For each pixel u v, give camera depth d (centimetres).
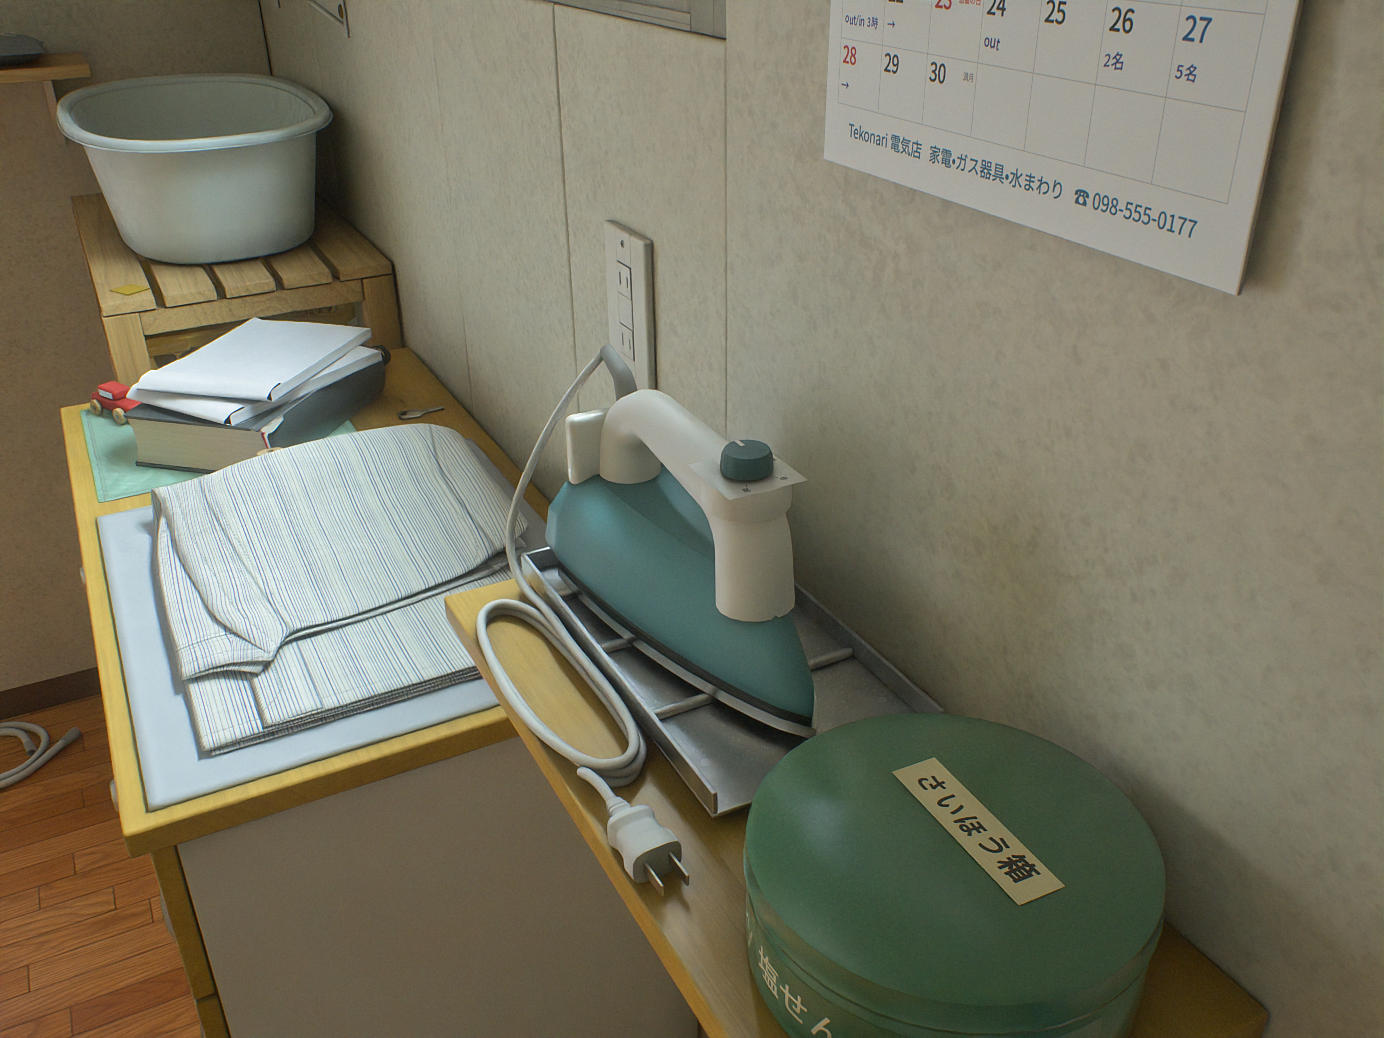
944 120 53.1
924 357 59.7
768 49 65.9
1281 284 41.0
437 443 115.4
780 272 70.2
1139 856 47.7
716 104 72.4
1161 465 47.6
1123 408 48.7
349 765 83.4
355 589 99.7
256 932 86.8
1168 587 48.8
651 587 67.4
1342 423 40.1
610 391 98.6
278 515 107.2
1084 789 51.2
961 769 52.4
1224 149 40.8
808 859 47.8
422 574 101.5
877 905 45.7
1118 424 49.2
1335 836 44.2
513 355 119.8
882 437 64.7
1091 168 46.2
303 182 157.0
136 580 105.1
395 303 157.8
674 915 53.8
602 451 74.4
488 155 112.5
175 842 79.5
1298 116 39.0
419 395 142.0
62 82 190.5
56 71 175.1
